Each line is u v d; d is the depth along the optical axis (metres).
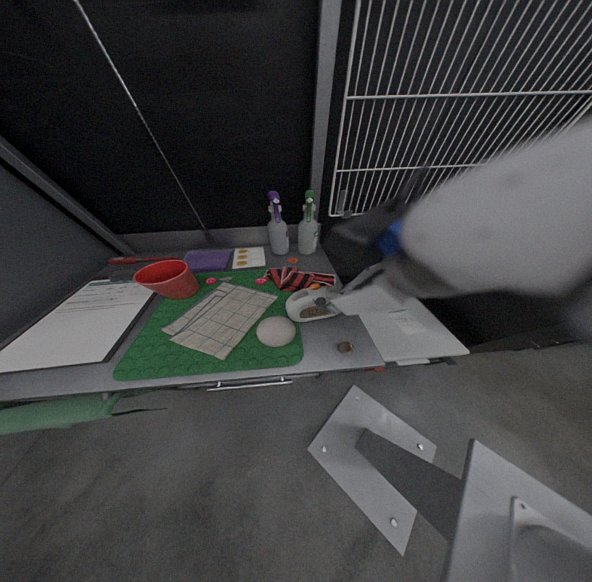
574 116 0.382
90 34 0.257
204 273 0.484
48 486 0.623
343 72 0.307
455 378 0.867
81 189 0.434
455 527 0.210
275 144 0.388
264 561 0.497
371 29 0.273
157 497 0.595
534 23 0.280
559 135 0.052
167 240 0.572
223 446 0.693
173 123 0.345
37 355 0.298
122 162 0.393
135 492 0.606
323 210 0.542
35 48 0.263
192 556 0.506
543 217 0.051
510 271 0.060
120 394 0.271
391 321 0.720
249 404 0.805
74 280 0.481
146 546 0.522
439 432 0.707
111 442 0.713
